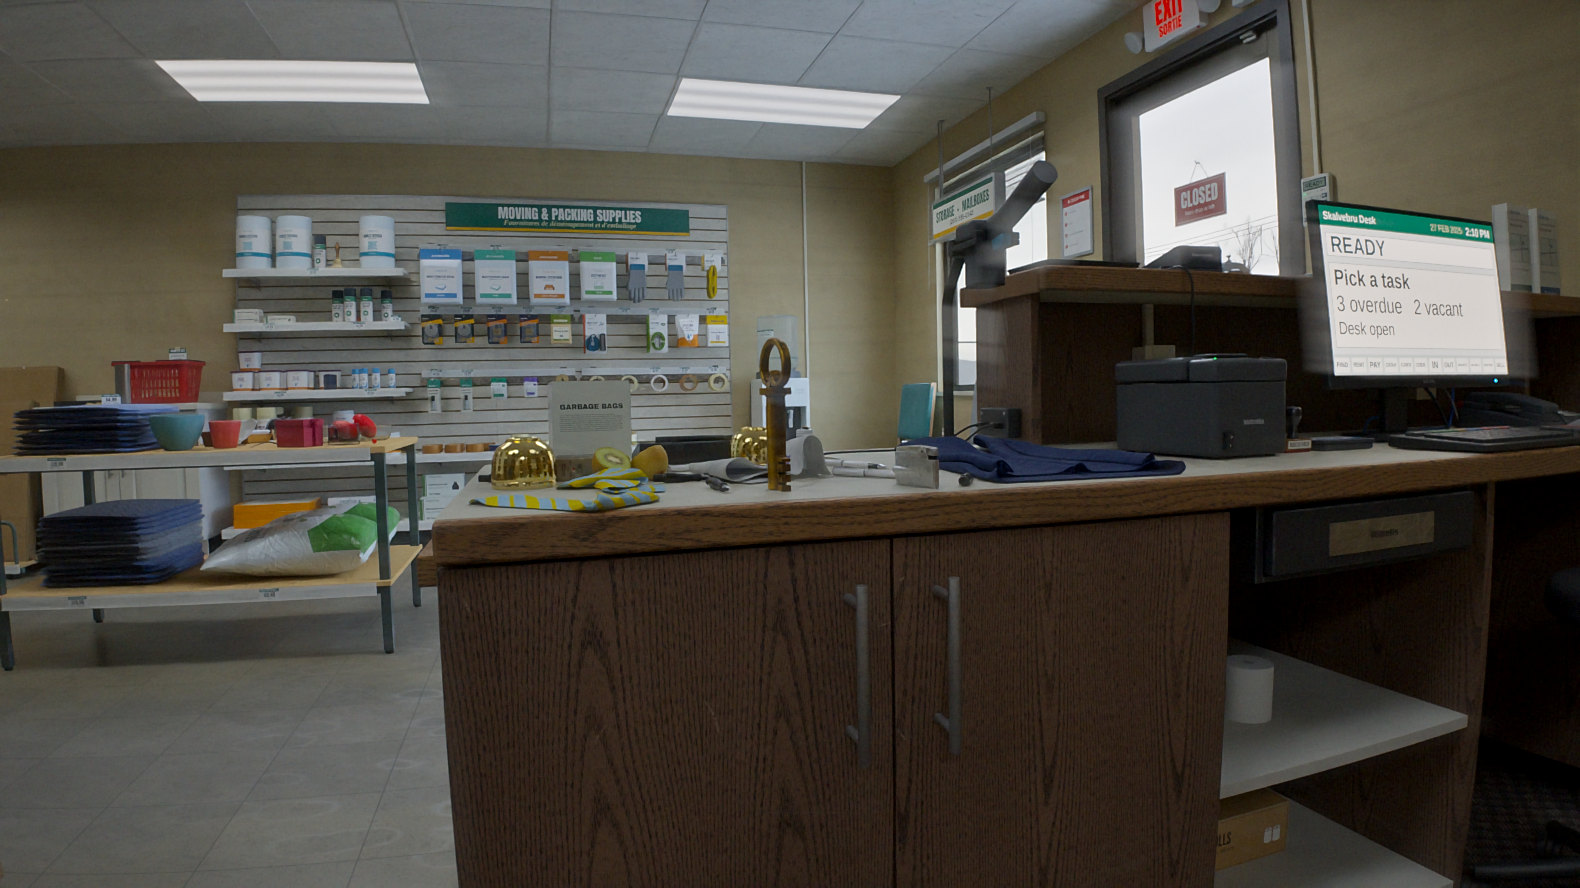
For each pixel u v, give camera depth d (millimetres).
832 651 794
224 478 4656
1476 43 2000
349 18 3251
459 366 5059
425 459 4727
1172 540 898
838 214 5714
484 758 709
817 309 5690
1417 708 1143
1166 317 1580
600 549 727
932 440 1207
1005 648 845
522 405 5165
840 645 796
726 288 5509
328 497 4872
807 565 785
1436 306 1357
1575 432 1201
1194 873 924
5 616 2475
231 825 1602
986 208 4327
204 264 4661
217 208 4671
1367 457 1072
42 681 2402
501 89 4164
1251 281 1380
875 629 805
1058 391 1519
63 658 2652
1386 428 1396
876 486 885
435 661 2745
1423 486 1002
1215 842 931
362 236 4680
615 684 739
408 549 3406
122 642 2879
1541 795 1502
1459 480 1023
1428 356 1343
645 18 3421
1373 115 2340
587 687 732
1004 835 851
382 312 4806
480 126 4724
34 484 4110
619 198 5312
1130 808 894
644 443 1206
